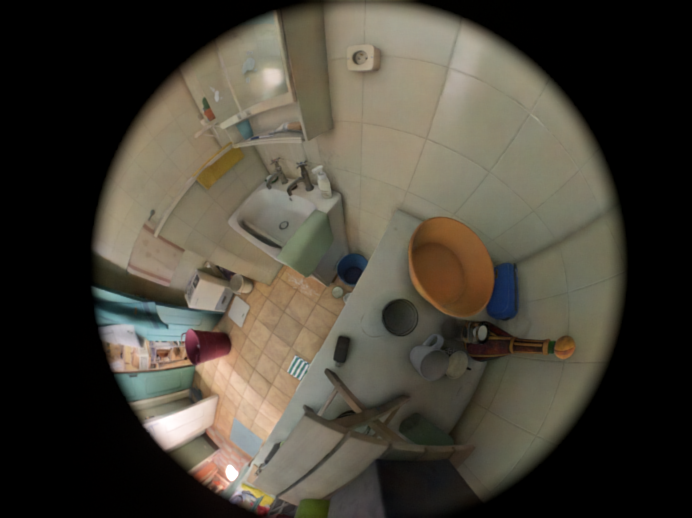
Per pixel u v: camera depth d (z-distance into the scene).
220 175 0.396
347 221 0.817
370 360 0.331
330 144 0.384
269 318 1.148
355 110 0.243
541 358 0.115
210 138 0.404
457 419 0.230
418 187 0.396
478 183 0.263
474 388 0.272
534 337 0.172
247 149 0.460
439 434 0.181
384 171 0.405
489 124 0.121
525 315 0.241
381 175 0.426
